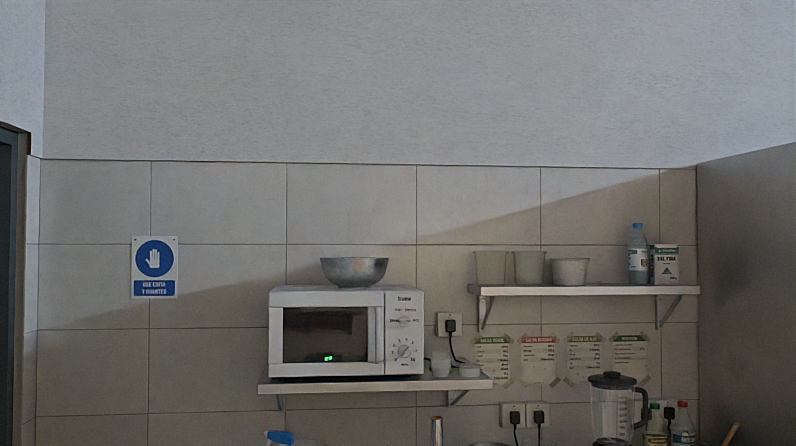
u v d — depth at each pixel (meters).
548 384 2.449
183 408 2.299
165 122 2.311
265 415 2.330
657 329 2.481
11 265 2.126
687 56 2.539
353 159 2.381
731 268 2.310
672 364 2.506
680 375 2.508
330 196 2.378
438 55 2.428
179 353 2.303
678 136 2.525
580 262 2.310
